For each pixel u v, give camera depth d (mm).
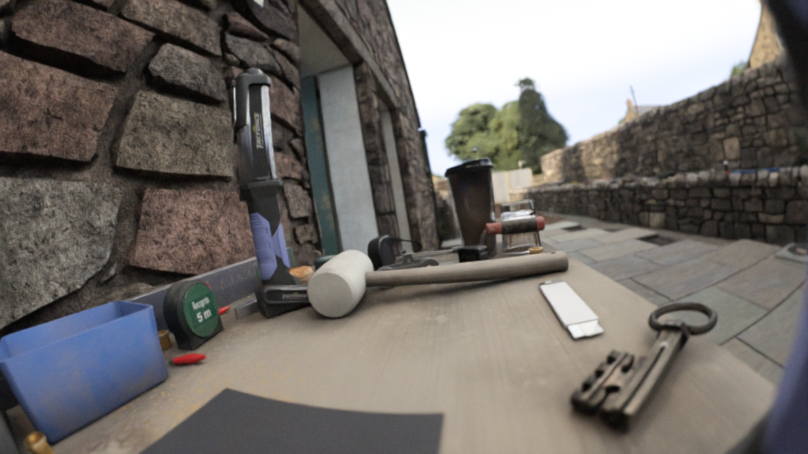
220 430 120
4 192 99
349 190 2025
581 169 7371
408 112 4289
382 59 2657
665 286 1439
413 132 4420
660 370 87
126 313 197
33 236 143
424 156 5284
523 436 102
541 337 190
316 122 2039
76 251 212
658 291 1422
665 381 92
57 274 176
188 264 412
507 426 112
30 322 124
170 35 374
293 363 214
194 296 259
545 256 329
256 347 250
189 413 132
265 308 334
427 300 331
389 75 2992
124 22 251
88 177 244
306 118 2048
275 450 109
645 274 1762
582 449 80
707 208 2094
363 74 1949
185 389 163
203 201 471
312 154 2058
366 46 2105
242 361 219
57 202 185
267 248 350
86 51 193
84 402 86
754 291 763
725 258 1329
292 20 886
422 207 4142
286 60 820
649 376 88
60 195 191
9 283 96
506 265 330
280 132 776
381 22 3052
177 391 158
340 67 1969
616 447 71
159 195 373
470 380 161
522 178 17137
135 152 321
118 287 277
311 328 292
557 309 219
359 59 1911
